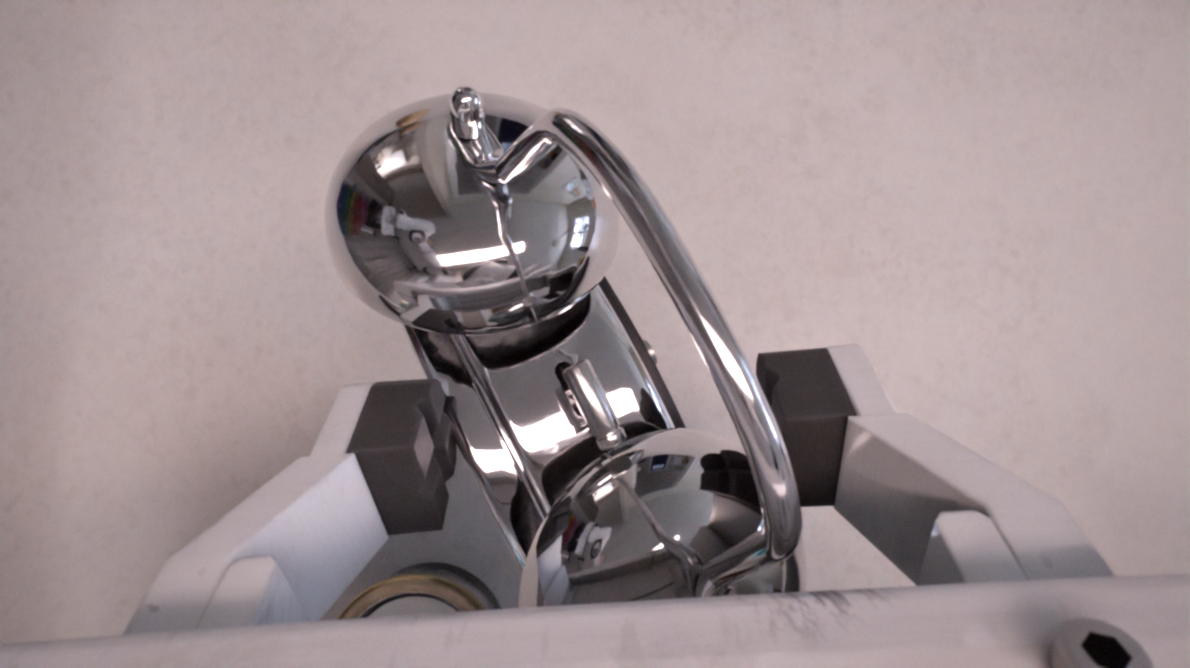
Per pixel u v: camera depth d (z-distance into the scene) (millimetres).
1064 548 72
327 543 95
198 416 231
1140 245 238
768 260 237
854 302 236
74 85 245
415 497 101
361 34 247
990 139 243
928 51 246
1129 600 59
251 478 229
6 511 227
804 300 236
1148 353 233
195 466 229
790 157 242
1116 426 231
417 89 245
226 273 237
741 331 234
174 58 246
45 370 233
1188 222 239
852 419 91
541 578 97
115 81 245
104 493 228
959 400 232
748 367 67
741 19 248
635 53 247
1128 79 245
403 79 245
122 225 239
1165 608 58
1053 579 63
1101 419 231
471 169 101
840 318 235
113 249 238
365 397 105
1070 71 245
